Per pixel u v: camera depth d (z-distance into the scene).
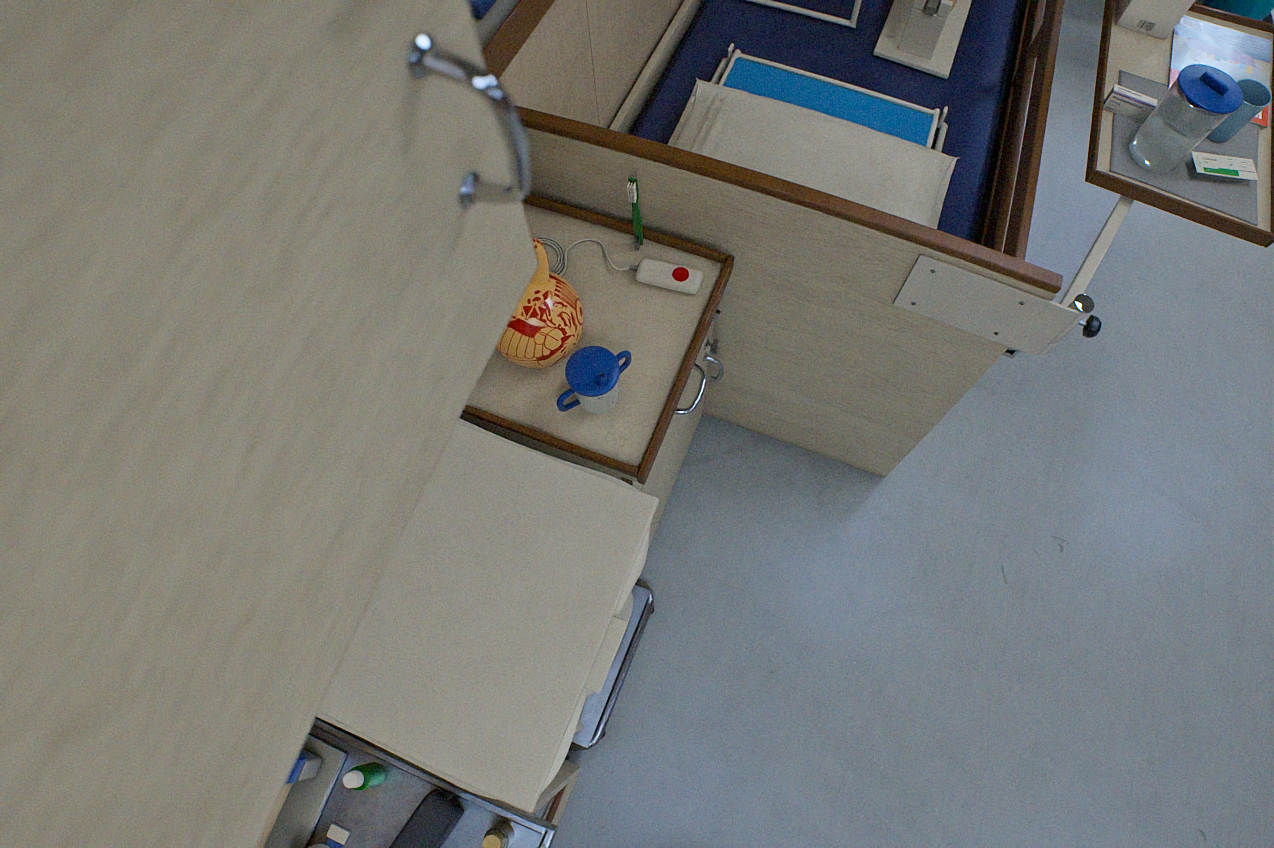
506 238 0.464
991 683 1.715
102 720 0.246
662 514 1.884
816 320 1.352
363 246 0.317
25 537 0.194
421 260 0.372
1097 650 1.735
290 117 0.242
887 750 1.664
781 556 1.841
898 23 1.739
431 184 0.353
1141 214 2.232
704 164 1.087
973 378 1.316
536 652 0.908
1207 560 1.812
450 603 0.931
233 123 0.219
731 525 1.872
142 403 0.223
